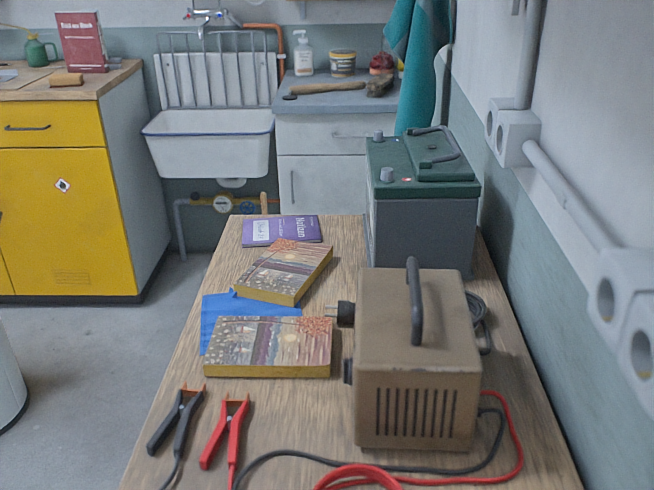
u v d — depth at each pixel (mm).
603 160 606
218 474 650
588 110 645
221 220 2722
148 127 2238
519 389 756
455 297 713
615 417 579
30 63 2262
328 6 2253
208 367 779
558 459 659
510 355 815
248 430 705
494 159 1073
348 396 751
